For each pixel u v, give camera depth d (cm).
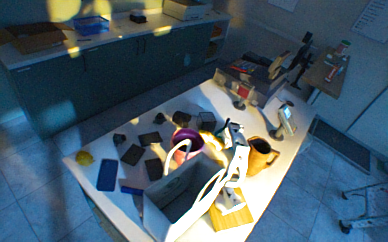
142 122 106.9
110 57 192.1
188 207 78.4
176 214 75.4
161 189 61.0
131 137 98.3
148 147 96.0
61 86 167.2
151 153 93.9
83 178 77.8
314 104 305.1
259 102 134.8
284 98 153.9
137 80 242.3
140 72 238.3
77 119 202.3
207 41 310.2
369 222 160.0
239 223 75.3
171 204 78.0
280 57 116.0
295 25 271.3
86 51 168.0
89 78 186.7
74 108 191.8
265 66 147.9
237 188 86.9
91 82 191.2
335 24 238.4
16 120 191.1
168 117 113.4
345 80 260.2
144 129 103.7
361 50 232.5
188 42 275.4
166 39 238.8
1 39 126.0
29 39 130.5
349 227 169.4
